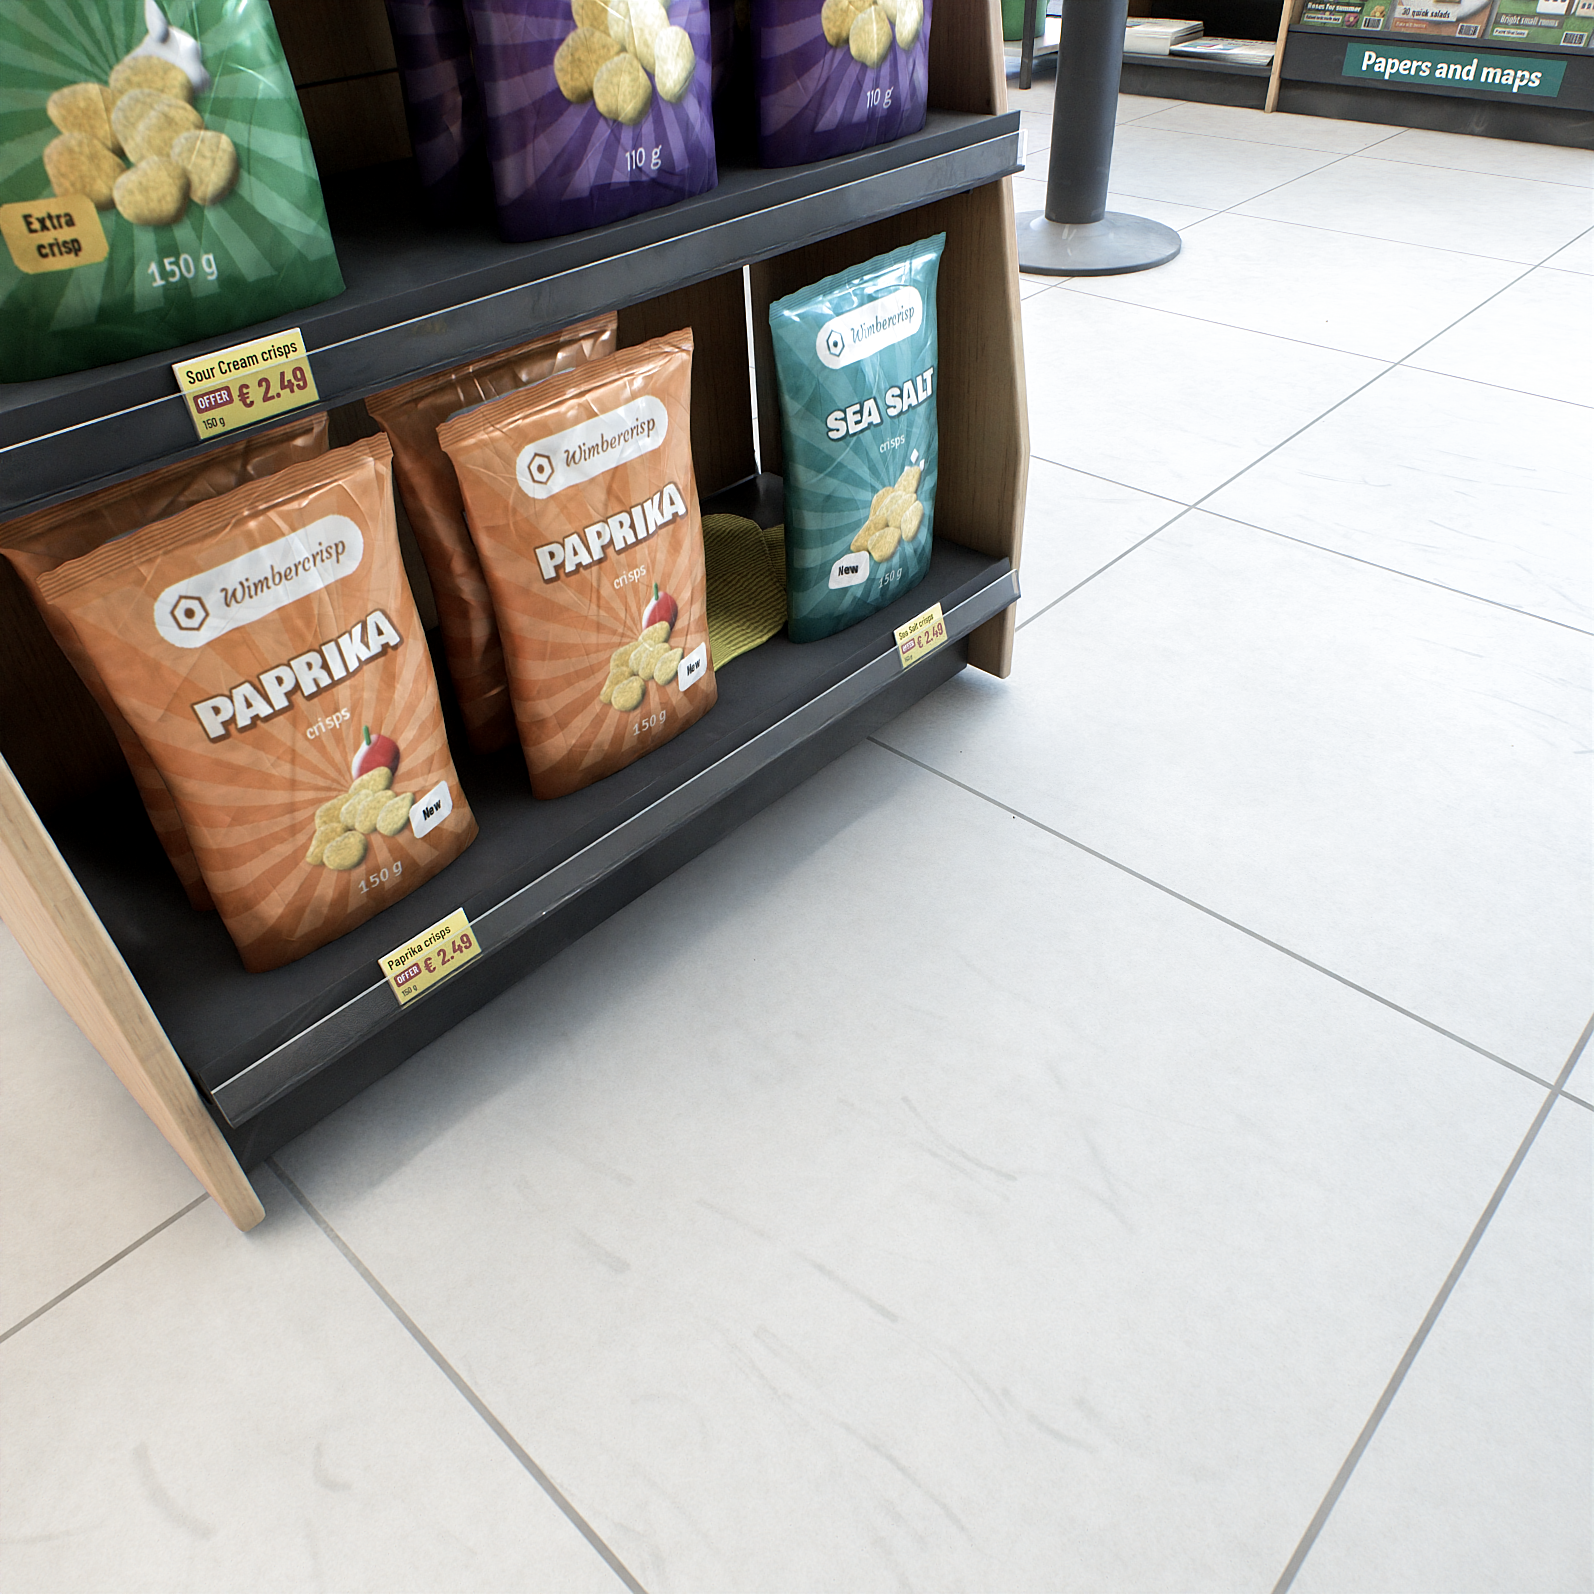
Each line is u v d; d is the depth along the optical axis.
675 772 0.859
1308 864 0.973
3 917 0.846
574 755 0.827
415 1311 0.708
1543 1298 0.691
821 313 0.851
